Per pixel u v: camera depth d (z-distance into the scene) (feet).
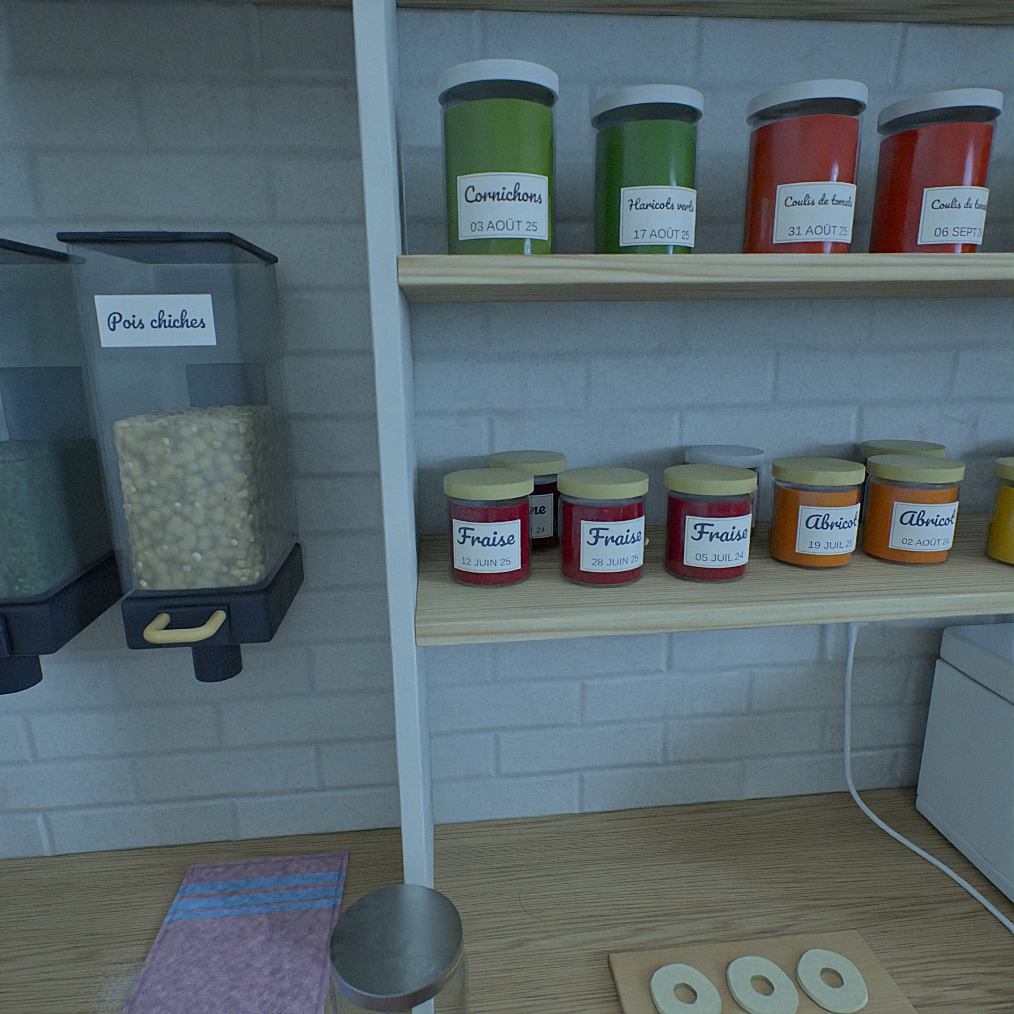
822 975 2.201
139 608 2.015
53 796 2.770
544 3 2.206
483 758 2.923
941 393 2.733
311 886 2.625
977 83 2.464
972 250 2.026
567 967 2.286
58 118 2.210
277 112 2.267
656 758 3.008
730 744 3.028
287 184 2.322
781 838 2.856
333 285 2.412
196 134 2.259
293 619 2.691
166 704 2.723
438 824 2.978
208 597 2.035
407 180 2.355
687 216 1.940
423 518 2.646
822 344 2.637
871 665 3.003
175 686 2.709
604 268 1.635
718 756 3.037
